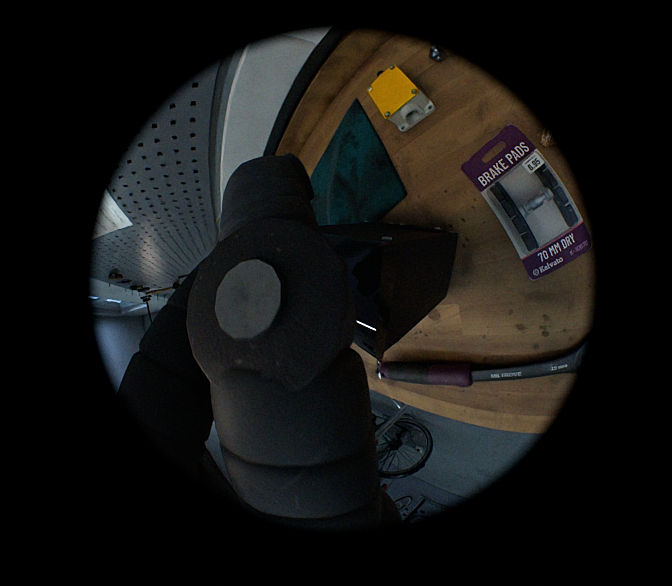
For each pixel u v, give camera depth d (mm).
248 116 198
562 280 87
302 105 236
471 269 163
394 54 122
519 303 127
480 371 154
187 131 182
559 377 84
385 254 76
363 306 93
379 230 140
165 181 258
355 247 87
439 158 155
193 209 418
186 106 133
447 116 127
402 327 119
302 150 362
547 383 96
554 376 90
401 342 269
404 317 116
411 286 108
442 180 162
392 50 119
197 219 478
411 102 130
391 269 83
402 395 291
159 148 172
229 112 173
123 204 213
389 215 232
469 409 182
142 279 671
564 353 84
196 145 225
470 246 159
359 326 101
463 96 102
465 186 145
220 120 211
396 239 91
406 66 124
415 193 193
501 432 728
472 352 176
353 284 95
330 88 210
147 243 427
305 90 207
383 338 100
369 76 169
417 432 1454
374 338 93
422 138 160
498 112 85
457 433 1060
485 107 92
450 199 162
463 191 148
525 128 72
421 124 154
